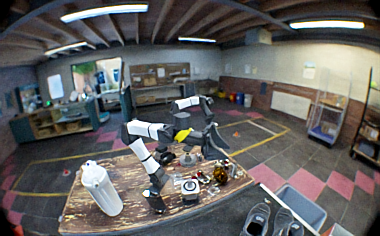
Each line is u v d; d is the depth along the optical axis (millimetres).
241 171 801
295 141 2337
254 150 2223
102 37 3177
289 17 1733
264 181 1526
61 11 1208
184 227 485
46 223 669
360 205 550
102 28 2690
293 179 1445
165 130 492
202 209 598
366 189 664
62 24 1609
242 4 1721
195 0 1994
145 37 4420
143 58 5080
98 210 510
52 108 2385
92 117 3040
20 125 1939
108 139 2767
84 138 2781
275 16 2142
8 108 1637
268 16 2028
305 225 367
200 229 473
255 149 2249
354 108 1603
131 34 3779
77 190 601
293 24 1783
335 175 1235
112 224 453
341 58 1741
